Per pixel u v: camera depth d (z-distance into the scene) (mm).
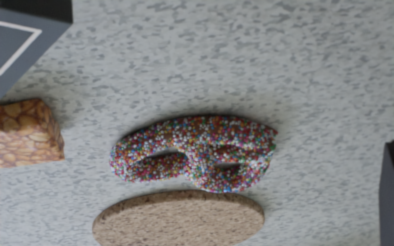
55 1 272
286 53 476
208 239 683
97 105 512
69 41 454
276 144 568
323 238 715
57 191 608
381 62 490
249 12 442
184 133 523
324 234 708
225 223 657
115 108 516
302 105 526
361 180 623
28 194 610
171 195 617
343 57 483
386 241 195
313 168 602
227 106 522
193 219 647
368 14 450
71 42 455
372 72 499
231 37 460
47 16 270
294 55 479
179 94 507
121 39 456
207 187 585
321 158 589
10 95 496
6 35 276
